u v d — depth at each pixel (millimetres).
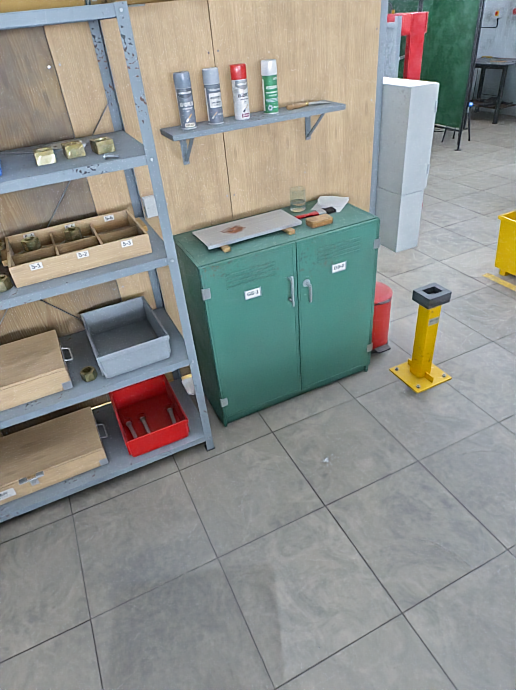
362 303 2418
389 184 2517
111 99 1844
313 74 2140
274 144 2226
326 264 2190
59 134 1832
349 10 2067
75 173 1470
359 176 2518
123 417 2437
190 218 2230
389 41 3718
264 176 2285
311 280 2199
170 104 1947
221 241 2035
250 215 2356
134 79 1409
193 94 1966
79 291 2176
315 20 2027
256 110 2110
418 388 2565
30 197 1897
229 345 2183
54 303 2153
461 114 6098
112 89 1828
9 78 1680
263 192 2324
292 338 2330
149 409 2471
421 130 2313
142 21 1765
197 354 2515
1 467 2091
